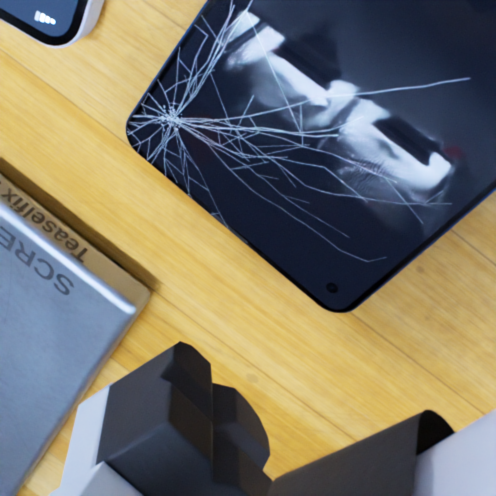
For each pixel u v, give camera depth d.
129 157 0.224
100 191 0.236
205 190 0.206
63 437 0.319
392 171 0.181
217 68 0.185
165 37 0.198
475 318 0.206
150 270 0.245
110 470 0.078
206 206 0.208
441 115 0.169
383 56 0.167
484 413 0.222
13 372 0.275
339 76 0.174
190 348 0.092
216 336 0.249
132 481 0.080
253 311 0.237
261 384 0.253
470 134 0.169
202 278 0.238
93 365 0.254
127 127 0.205
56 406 0.275
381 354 0.226
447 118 0.169
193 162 0.202
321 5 0.167
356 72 0.172
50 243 0.232
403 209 0.186
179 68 0.189
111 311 0.235
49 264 0.235
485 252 0.194
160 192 0.227
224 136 0.195
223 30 0.179
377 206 0.188
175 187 0.223
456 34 0.158
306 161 0.189
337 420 0.248
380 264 0.196
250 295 0.234
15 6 0.198
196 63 0.187
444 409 0.228
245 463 0.086
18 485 0.324
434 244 0.199
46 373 0.267
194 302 0.245
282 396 0.252
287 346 0.239
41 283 0.241
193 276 0.239
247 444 0.091
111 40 0.205
